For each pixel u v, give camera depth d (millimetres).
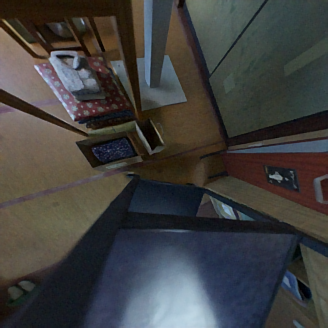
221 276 250
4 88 604
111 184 796
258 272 280
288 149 472
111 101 584
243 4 503
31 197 692
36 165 679
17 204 680
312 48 390
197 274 233
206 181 982
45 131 670
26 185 680
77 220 772
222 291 257
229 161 760
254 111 658
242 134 804
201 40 759
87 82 478
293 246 292
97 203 790
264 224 297
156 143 752
